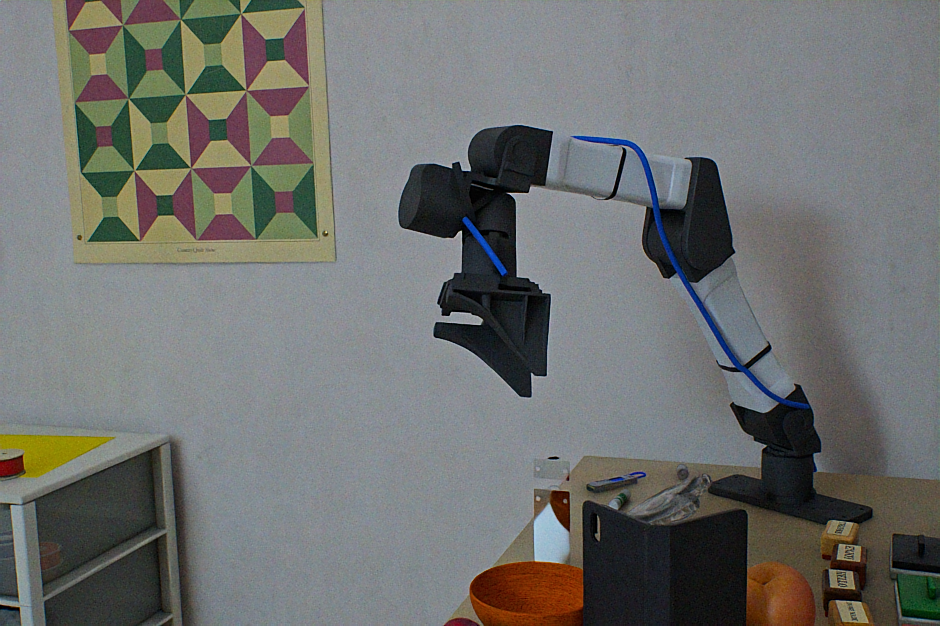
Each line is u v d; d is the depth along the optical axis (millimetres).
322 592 1800
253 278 1754
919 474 1447
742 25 1438
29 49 1836
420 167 1051
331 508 1769
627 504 1322
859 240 1429
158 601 1920
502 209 1073
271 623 1844
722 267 1184
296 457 1777
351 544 1766
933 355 1419
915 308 1418
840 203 1430
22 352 1941
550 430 1618
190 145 1750
